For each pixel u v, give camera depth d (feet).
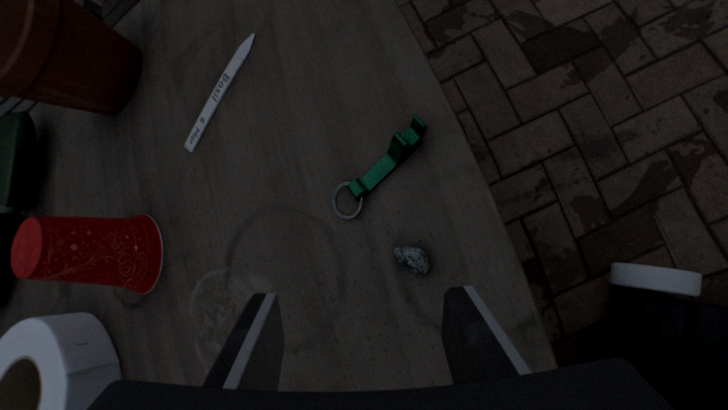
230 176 1.030
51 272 0.828
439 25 3.744
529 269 3.114
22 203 1.516
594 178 2.994
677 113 2.751
